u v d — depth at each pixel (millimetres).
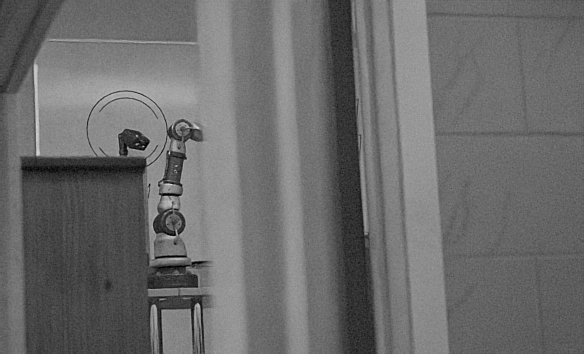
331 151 2497
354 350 2416
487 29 2405
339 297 2464
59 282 2630
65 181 2663
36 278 2617
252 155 624
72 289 2637
